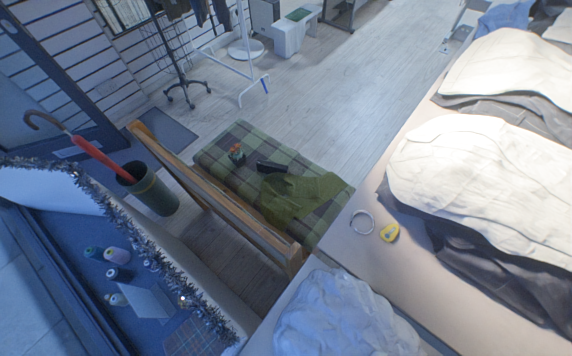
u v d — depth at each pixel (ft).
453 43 8.681
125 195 5.740
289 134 6.617
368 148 6.285
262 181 3.789
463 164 1.991
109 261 3.476
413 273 2.132
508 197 1.908
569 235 1.752
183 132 6.744
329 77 7.866
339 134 6.566
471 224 1.886
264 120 6.925
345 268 2.194
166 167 3.832
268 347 1.959
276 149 4.185
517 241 1.799
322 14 9.364
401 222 2.383
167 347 2.742
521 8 3.898
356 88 7.543
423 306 1.996
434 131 2.535
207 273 3.758
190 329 2.834
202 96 7.552
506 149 2.129
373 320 1.312
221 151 4.195
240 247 5.015
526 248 1.782
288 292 2.169
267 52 8.717
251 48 8.612
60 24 5.081
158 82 7.721
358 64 8.188
